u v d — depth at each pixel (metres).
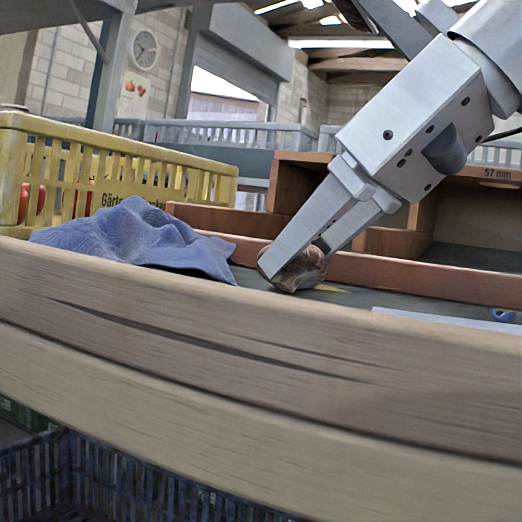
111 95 1.047
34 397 0.203
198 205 0.580
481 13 0.310
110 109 1.050
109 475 0.796
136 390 0.183
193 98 9.329
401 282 0.440
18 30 1.190
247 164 1.059
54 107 3.025
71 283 0.196
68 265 0.197
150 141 1.214
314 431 0.158
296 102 6.254
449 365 0.144
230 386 0.169
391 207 0.380
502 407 0.138
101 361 0.190
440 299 0.429
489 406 0.140
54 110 3.028
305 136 1.081
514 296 0.406
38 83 2.880
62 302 0.197
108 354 0.188
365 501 0.151
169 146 1.130
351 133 0.299
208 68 4.343
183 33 4.112
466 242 0.802
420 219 0.699
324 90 7.022
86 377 0.192
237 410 0.168
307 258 0.353
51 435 0.787
